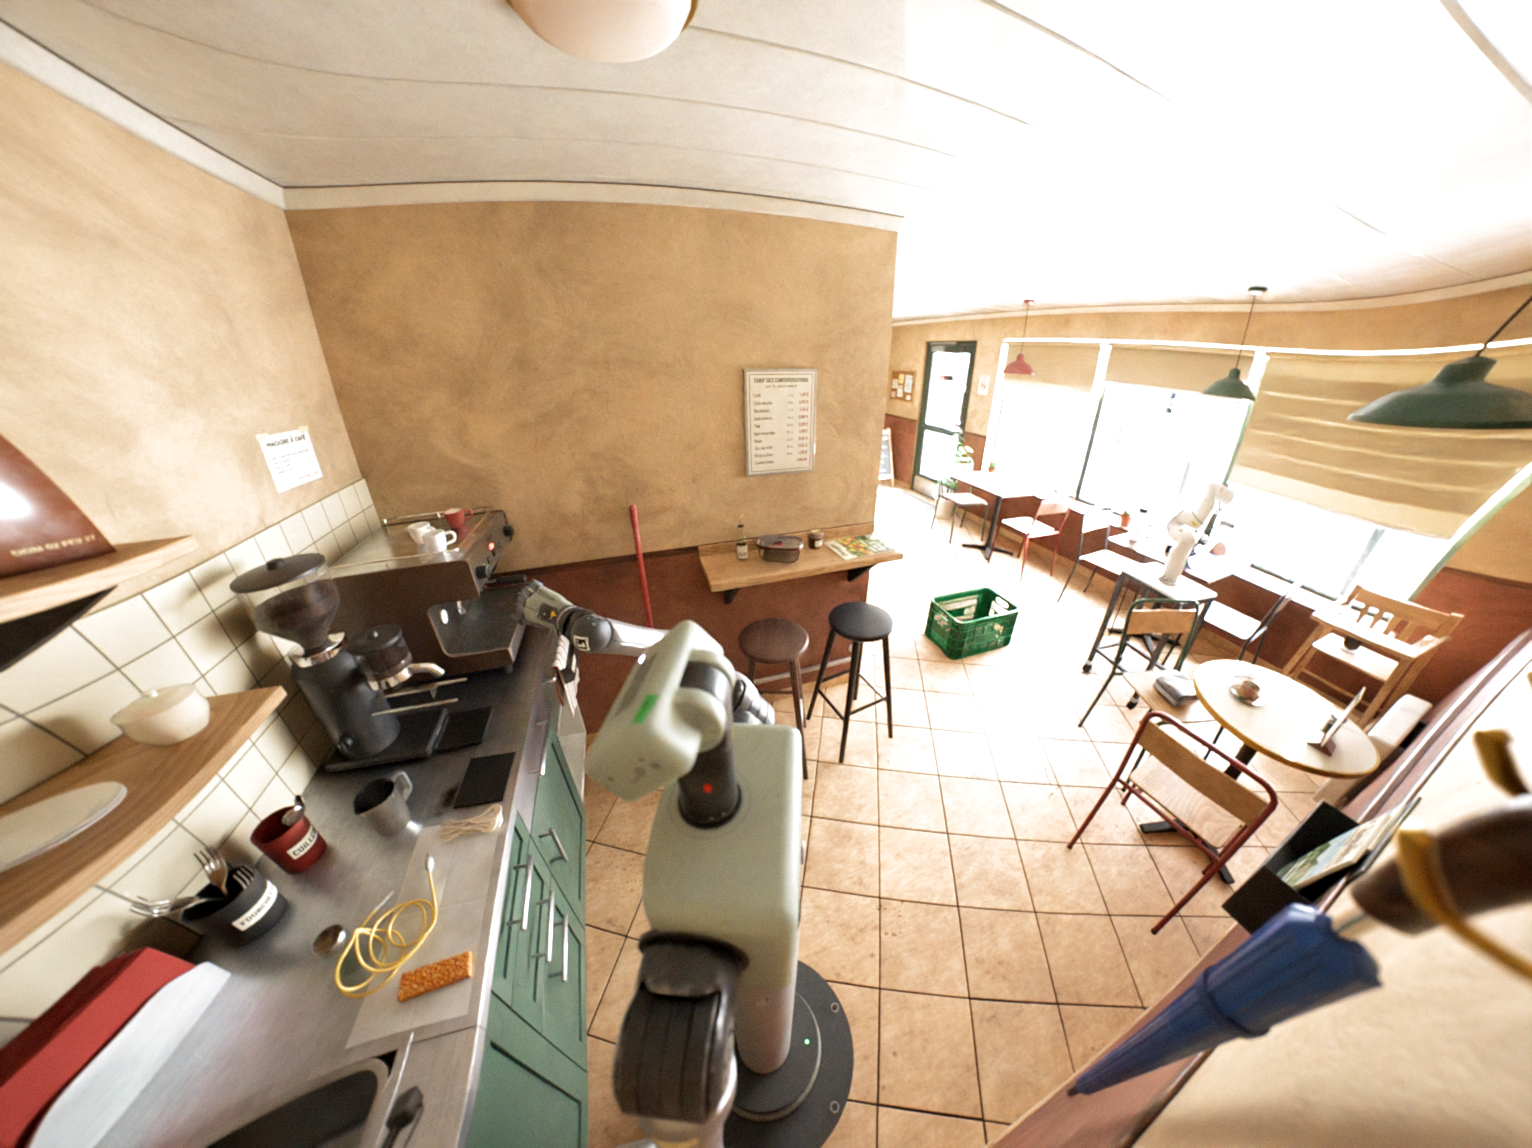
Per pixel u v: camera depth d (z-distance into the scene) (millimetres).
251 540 854
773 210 1444
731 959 396
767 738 597
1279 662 2411
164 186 709
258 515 890
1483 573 1602
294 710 911
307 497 1073
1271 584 2392
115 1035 466
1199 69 587
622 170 1157
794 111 868
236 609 791
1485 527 1585
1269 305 2170
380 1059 509
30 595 385
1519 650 1335
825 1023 1111
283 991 551
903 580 3815
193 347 739
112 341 610
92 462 570
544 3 459
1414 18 523
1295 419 2193
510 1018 674
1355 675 2020
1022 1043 1048
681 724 376
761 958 413
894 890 1515
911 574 3916
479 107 761
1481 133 738
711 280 1495
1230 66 576
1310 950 231
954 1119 912
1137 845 1583
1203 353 2644
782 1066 961
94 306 595
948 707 2398
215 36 543
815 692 2227
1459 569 1650
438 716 1113
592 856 1626
